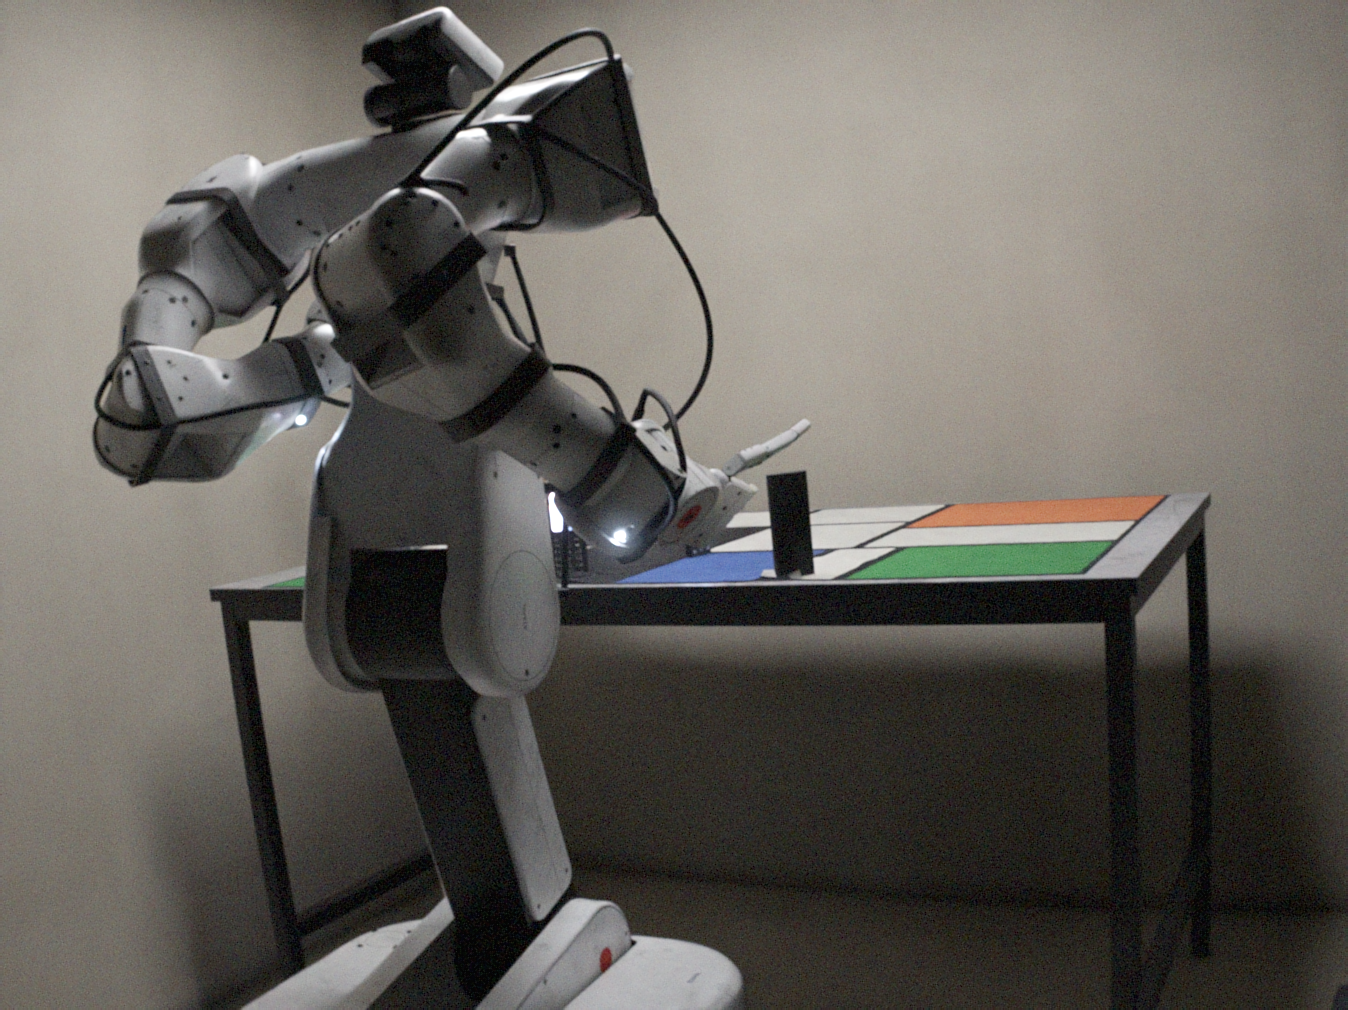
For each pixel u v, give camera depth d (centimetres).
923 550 172.8
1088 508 198.5
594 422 114.8
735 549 191.0
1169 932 173.8
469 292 105.5
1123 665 141.5
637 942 152.4
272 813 204.4
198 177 141.7
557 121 114.3
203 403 126.2
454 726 134.4
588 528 117.5
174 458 133.8
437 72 135.2
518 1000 129.8
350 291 106.0
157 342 128.5
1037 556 158.7
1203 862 199.2
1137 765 143.1
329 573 135.9
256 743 202.5
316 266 109.4
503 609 129.3
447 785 137.7
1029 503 211.9
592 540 117.8
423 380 105.9
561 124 114.7
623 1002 136.8
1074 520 186.9
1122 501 202.8
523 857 139.8
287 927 205.1
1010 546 168.8
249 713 201.6
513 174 112.2
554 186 114.9
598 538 117.9
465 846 140.1
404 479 132.0
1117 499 205.9
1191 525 181.2
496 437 111.0
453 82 134.4
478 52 136.9
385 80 140.8
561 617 172.8
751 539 200.4
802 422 145.0
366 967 149.5
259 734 203.2
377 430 133.4
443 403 108.5
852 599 153.7
